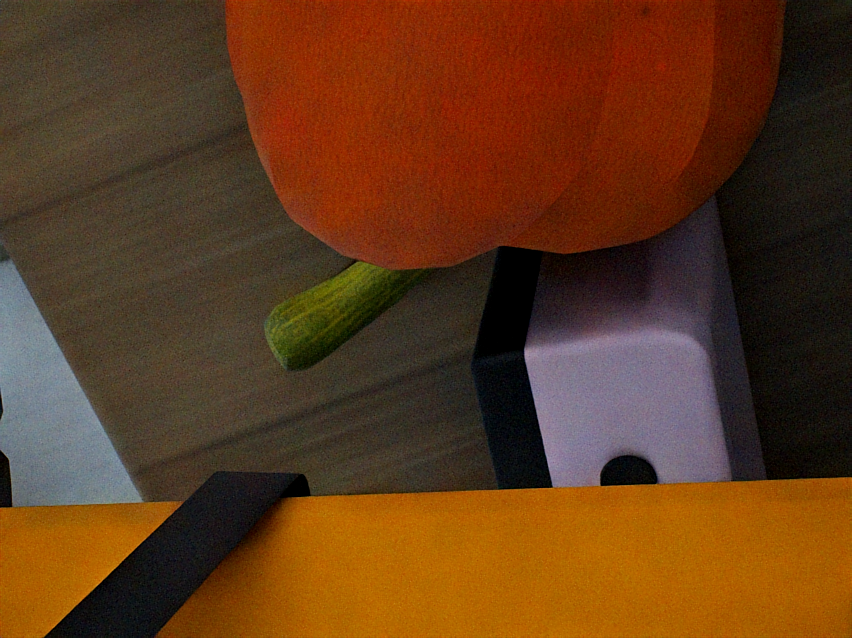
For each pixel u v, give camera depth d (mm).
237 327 389
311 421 394
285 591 152
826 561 153
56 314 391
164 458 399
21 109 378
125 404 396
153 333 391
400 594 151
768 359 380
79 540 159
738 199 370
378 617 149
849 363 379
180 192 380
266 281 385
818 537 156
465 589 152
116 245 385
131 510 164
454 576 153
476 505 162
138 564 146
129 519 162
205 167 378
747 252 374
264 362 390
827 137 365
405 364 388
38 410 1068
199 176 379
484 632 147
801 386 382
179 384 394
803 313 377
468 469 394
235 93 373
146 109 375
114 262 386
